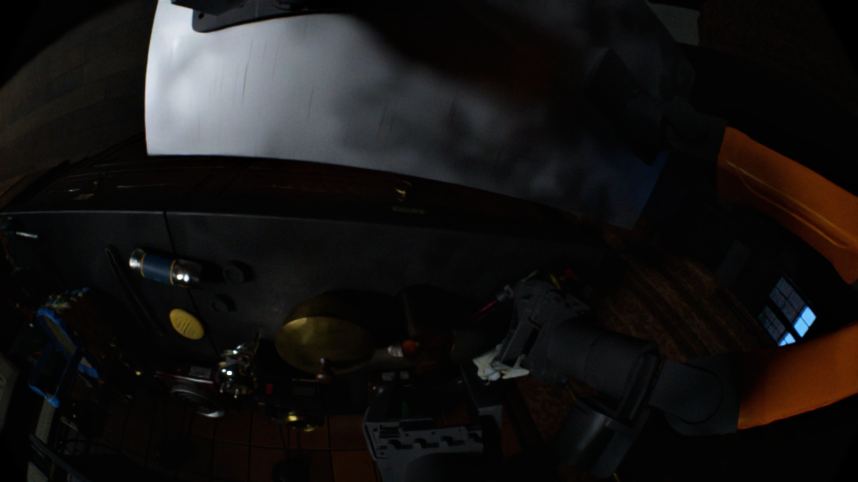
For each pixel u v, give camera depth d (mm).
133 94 534
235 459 381
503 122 239
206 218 237
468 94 215
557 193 306
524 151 263
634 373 153
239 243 268
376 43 171
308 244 295
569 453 157
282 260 298
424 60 189
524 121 242
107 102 463
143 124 643
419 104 212
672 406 109
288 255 296
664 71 220
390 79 193
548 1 164
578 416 171
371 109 205
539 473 538
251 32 134
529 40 190
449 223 348
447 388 615
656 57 207
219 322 327
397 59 184
